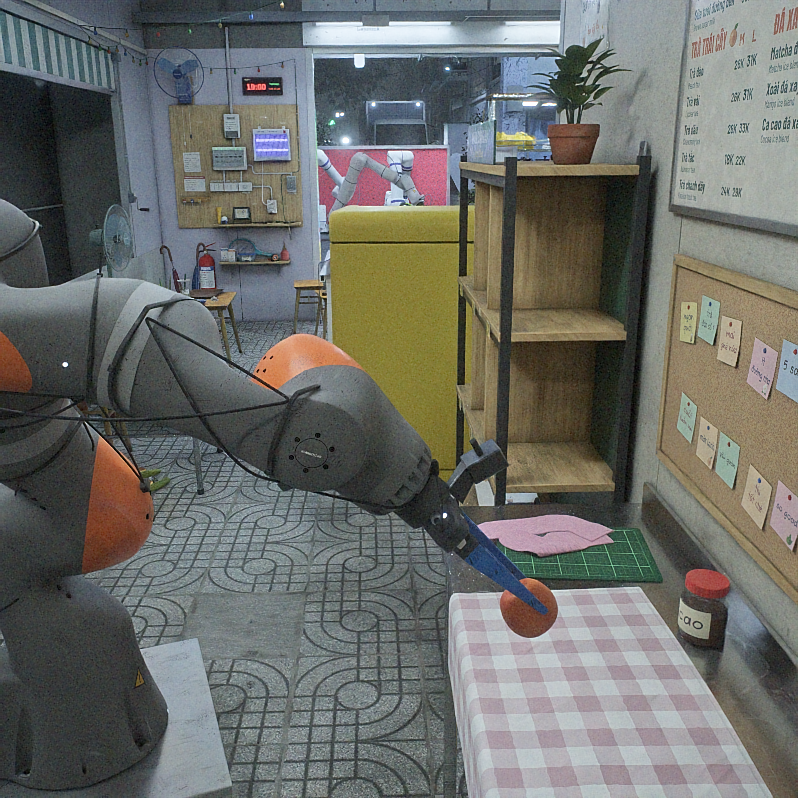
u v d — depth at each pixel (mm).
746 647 1276
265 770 2114
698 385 1487
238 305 7718
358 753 2171
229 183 7336
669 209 1606
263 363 826
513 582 857
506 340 1796
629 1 1878
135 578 3077
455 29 6871
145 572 3121
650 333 1774
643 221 1728
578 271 2047
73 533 1030
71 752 1106
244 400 745
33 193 6801
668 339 1621
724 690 1175
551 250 2029
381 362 3748
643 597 1420
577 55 1788
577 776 1015
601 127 2121
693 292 1503
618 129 1977
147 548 3311
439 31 6871
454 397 3774
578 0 2330
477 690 1175
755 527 1273
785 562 1182
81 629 1109
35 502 991
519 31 6891
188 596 2949
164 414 778
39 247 861
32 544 1034
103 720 1124
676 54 1597
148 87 7125
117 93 6262
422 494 840
